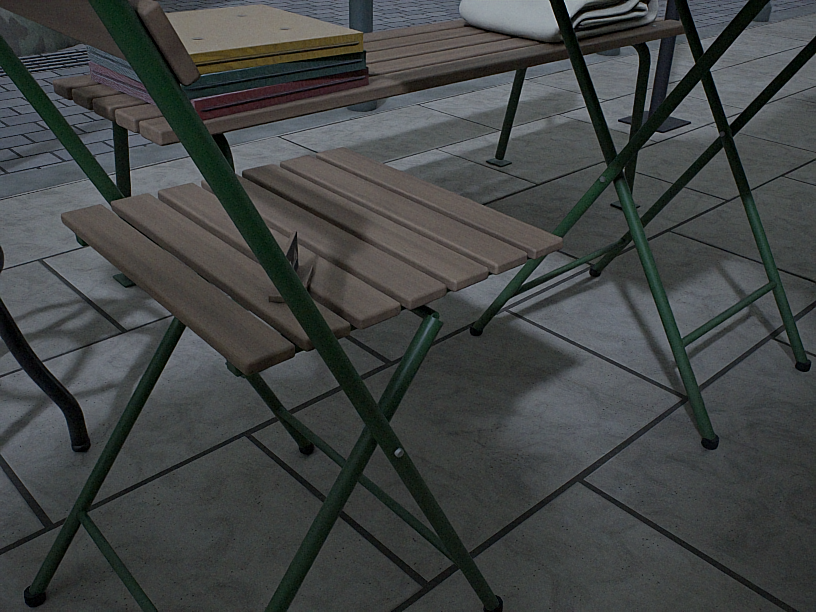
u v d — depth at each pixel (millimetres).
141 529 1076
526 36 1714
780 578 1029
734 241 1941
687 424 1305
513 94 2260
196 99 1141
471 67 1489
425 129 2680
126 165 1529
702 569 1037
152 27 427
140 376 1389
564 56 1662
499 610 958
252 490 1146
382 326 1556
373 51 1609
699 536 1089
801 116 2925
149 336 1503
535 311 1622
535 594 996
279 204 855
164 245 774
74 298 1622
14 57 747
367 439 726
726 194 2217
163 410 1307
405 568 1030
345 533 1077
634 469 1206
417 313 739
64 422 1274
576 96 3100
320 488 1156
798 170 2408
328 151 1011
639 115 1995
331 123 2720
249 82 1191
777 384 1410
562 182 2271
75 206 2038
